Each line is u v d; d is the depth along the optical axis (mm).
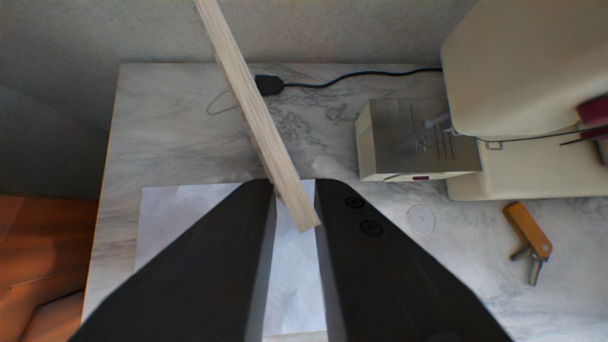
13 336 270
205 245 59
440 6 272
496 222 307
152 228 281
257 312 51
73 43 308
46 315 299
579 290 294
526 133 147
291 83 323
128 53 330
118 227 280
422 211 304
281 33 304
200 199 292
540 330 281
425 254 58
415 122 253
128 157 299
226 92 327
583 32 84
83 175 544
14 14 262
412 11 277
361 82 342
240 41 315
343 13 276
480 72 129
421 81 348
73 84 401
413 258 56
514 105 113
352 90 339
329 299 56
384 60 367
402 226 299
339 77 337
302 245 287
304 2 260
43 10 258
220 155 307
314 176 307
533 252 293
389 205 305
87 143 557
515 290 290
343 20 287
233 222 68
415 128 251
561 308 288
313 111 328
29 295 277
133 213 285
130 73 325
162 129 310
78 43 308
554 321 284
